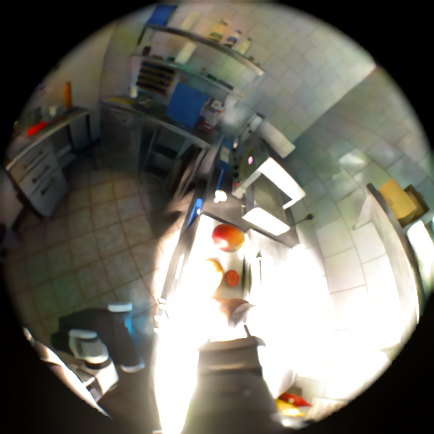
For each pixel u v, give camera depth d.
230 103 0.900
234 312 0.224
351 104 0.416
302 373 0.243
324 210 0.624
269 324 0.365
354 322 0.226
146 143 1.019
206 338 0.150
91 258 0.717
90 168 0.988
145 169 1.214
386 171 0.256
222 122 1.081
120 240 0.954
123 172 1.259
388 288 0.158
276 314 0.406
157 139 1.226
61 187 0.562
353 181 0.463
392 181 0.150
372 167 0.341
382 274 0.210
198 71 0.593
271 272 0.509
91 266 0.690
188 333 0.265
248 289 0.421
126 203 1.139
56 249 0.507
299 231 0.756
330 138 0.657
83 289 0.557
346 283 0.358
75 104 0.411
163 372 0.192
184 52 0.421
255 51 0.424
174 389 0.133
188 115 0.785
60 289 0.407
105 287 0.692
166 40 0.318
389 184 0.163
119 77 0.533
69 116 0.327
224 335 0.197
